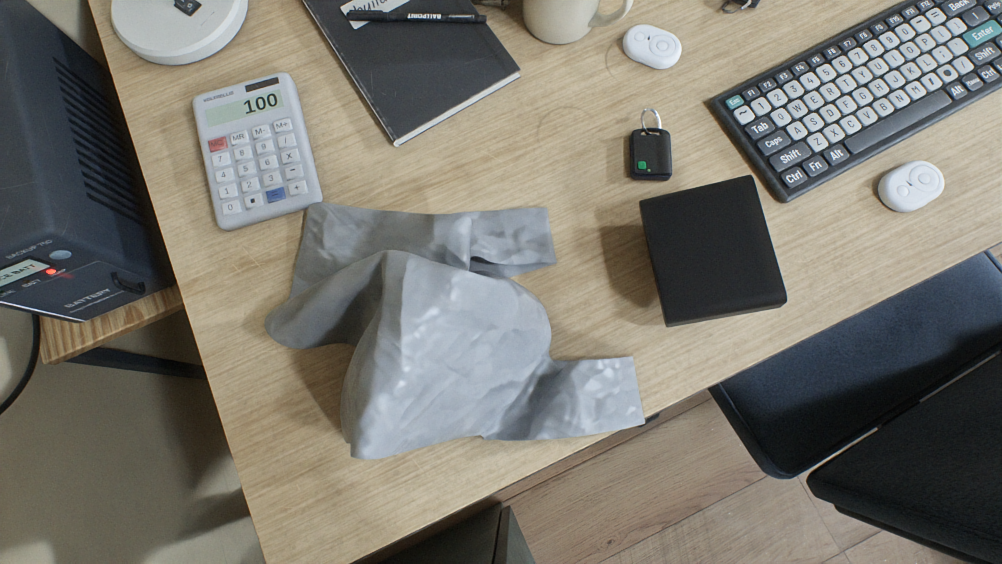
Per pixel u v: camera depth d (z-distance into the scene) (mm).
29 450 560
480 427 425
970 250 477
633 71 534
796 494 1112
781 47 536
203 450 859
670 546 1095
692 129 516
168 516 716
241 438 455
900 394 714
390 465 446
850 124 496
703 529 1101
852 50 516
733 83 527
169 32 537
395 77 526
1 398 556
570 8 492
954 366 728
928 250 478
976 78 504
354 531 433
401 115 515
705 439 1145
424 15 534
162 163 524
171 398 839
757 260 410
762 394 718
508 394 428
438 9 545
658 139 501
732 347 461
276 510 439
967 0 526
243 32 561
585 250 488
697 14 549
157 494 714
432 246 448
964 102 502
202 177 519
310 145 524
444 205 504
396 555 1078
